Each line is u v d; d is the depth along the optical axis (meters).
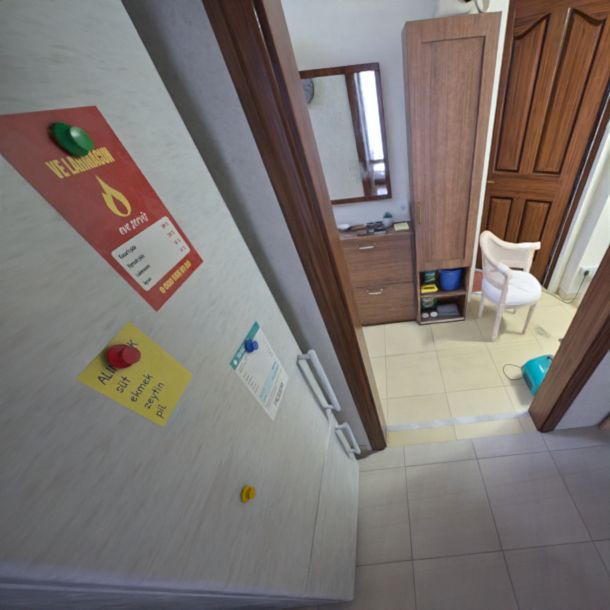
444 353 2.266
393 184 1.962
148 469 0.335
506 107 2.145
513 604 1.150
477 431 1.735
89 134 0.309
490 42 1.274
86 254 0.293
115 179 0.333
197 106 0.530
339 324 0.936
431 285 2.310
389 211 2.093
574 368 1.260
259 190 0.641
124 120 0.353
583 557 1.242
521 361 2.133
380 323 2.611
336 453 1.145
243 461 0.521
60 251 0.270
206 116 0.542
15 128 0.246
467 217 1.852
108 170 0.325
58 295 0.265
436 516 1.409
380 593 1.210
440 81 1.361
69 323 0.271
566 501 1.411
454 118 1.469
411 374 2.128
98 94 0.324
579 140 2.014
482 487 1.492
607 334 1.078
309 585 0.750
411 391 2.008
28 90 0.259
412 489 1.514
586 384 1.354
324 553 0.886
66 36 0.296
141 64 0.388
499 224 2.736
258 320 0.632
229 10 0.442
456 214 1.832
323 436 1.002
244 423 0.537
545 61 1.870
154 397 0.353
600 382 1.350
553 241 2.541
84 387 0.278
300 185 0.628
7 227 0.234
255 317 0.621
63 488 0.253
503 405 1.858
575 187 2.213
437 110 1.440
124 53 0.364
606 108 1.831
